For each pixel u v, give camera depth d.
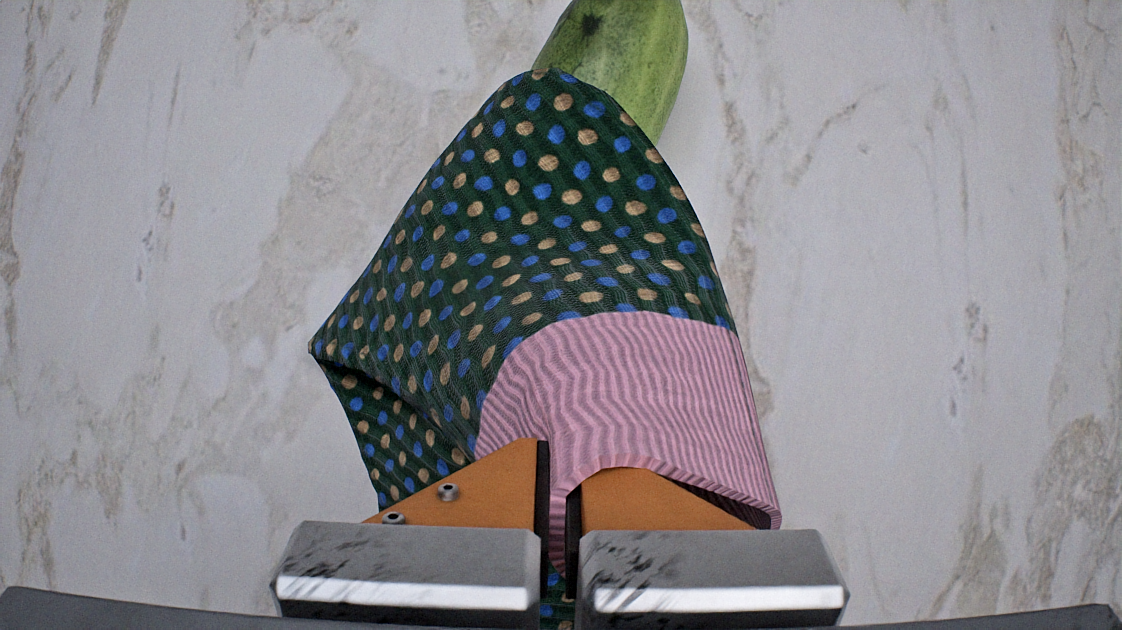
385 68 0.244
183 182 0.248
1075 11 0.221
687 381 0.125
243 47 0.252
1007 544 0.207
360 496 0.230
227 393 0.238
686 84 0.233
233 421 0.237
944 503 0.210
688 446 0.110
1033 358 0.212
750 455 0.126
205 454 0.237
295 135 0.245
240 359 0.239
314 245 0.240
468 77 0.241
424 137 0.240
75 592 0.237
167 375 0.241
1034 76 0.221
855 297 0.220
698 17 0.235
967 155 0.221
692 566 0.072
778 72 0.230
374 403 0.225
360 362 0.192
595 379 0.114
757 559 0.073
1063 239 0.214
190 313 0.243
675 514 0.087
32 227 0.254
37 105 0.260
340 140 0.243
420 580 0.070
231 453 0.236
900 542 0.211
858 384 0.217
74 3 0.263
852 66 0.228
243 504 0.233
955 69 0.224
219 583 0.231
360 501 0.229
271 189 0.244
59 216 0.253
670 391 0.119
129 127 0.253
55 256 0.251
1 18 0.268
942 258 0.218
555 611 0.212
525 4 0.242
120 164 0.252
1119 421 0.206
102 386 0.244
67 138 0.256
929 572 0.209
